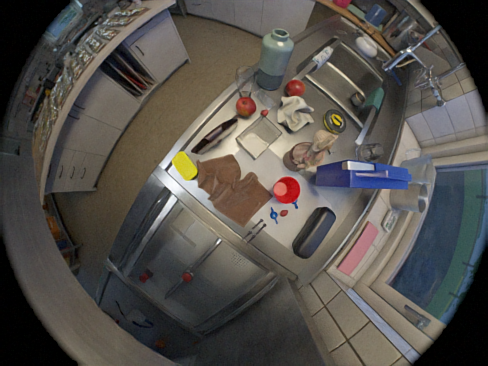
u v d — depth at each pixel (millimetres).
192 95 1372
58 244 908
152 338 488
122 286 497
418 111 332
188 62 1372
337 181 305
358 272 421
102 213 1348
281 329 287
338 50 610
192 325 513
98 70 575
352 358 93
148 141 1363
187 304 649
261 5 839
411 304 146
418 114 336
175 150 494
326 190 507
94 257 1334
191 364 340
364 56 521
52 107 403
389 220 400
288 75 515
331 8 509
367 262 421
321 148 281
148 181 509
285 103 458
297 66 518
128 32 472
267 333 305
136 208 507
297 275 520
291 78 515
